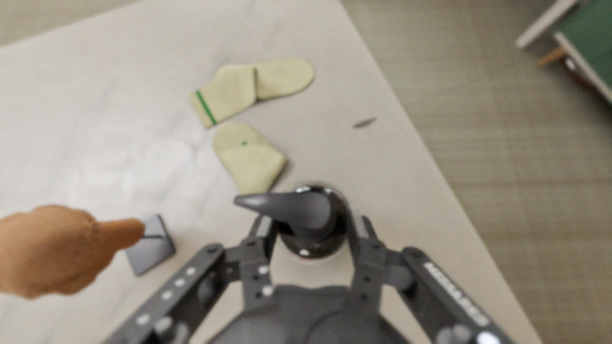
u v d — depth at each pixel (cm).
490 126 111.8
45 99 33.8
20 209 29.7
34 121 32.9
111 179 30.4
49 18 137.0
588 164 105.8
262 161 29.0
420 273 10.0
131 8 37.7
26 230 15.3
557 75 117.8
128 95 33.5
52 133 32.3
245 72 29.8
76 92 33.9
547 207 101.5
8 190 30.4
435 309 9.1
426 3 131.9
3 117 33.2
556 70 118.6
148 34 36.2
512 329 24.8
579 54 99.5
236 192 29.4
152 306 8.4
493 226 100.1
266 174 28.3
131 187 30.0
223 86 32.9
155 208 29.2
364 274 9.3
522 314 25.1
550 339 89.0
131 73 34.5
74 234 16.7
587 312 90.9
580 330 89.5
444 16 129.2
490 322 7.9
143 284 27.0
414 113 114.7
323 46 34.7
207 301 10.8
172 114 32.5
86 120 32.7
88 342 25.6
